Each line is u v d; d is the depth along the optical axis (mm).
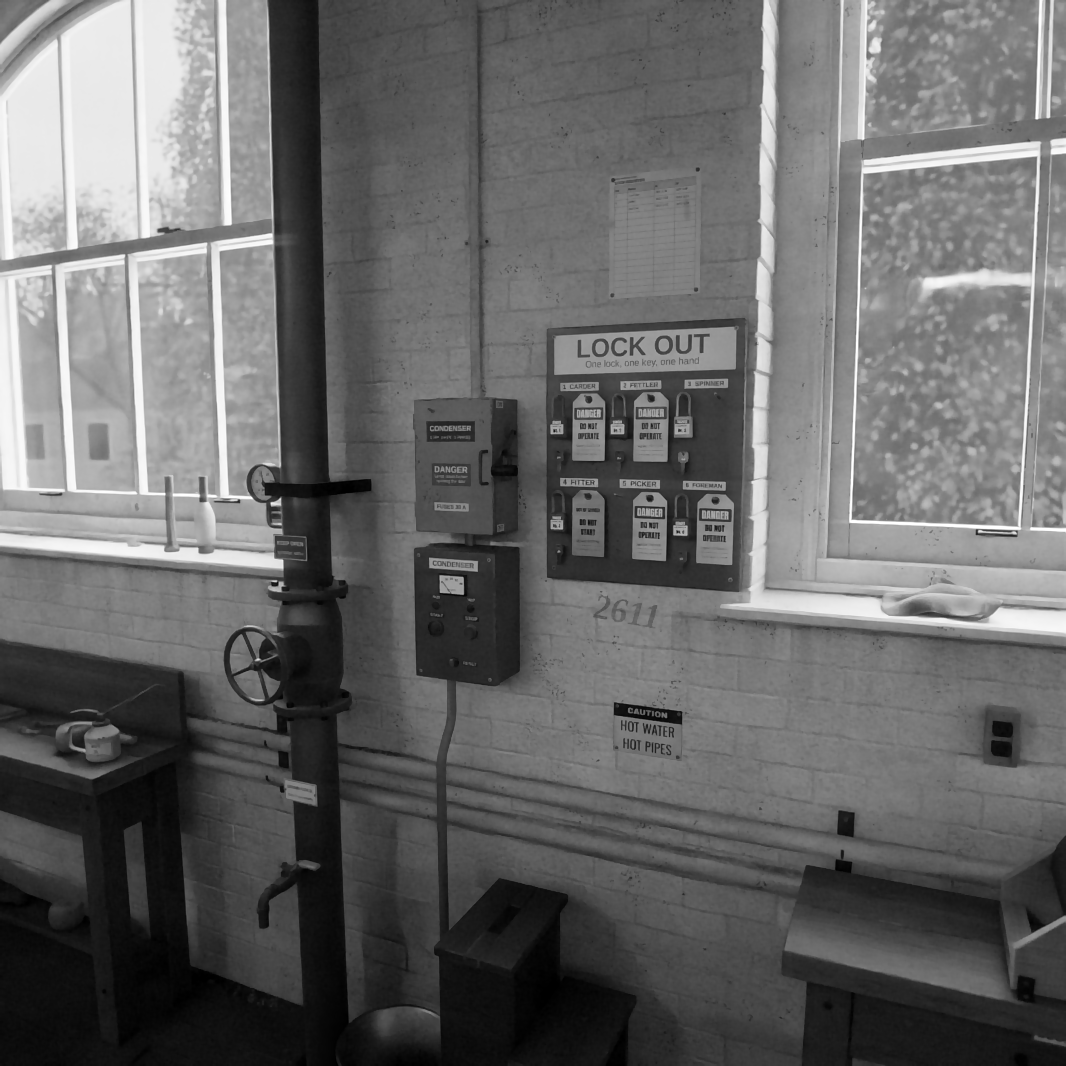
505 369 1933
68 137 2868
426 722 2130
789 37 1788
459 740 2094
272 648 1935
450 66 1908
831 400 1842
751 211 1671
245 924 2483
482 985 1694
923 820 1659
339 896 2097
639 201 1761
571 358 1842
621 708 1902
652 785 1893
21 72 2924
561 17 1788
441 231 1963
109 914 2203
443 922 2022
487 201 1906
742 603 1755
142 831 2380
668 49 1703
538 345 1893
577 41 1779
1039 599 1691
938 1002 1303
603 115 1774
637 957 1955
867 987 1347
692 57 1685
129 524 2783
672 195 1731
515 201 1878
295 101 1841
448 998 1733
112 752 2215
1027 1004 1250
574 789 1921
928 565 1791
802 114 1795
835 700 1706
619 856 1870
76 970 2570
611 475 1833
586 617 1916
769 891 1745
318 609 1973
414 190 1981
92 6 2733
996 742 1543
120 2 2699
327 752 2034
